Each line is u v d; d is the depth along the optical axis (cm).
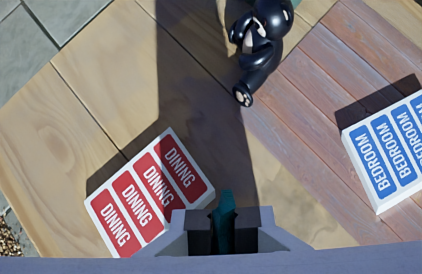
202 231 19.4
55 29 202.5
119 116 83.3
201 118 81.8
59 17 205.3
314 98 81.6
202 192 74.3
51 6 208.6
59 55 90.2
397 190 71.5
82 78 87.4
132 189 75.4
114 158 79.9
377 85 81.8
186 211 20.5
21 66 195.4
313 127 79.3
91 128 82.7
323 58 85.0
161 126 81.8
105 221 73.4
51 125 83.7
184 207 73.4
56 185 78.6
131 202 74.4
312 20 89.0
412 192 72.4
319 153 77.2
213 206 75.0
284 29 77.1
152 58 88.0
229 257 15.9
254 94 82.9
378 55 84.4
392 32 86.4
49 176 79.4
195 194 74.2
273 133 79.4
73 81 87.3
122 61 88.3
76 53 90.1
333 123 79.3
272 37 77.8
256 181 76.2
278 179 76.1
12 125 84.4
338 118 79.6
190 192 74.4
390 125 76.3
